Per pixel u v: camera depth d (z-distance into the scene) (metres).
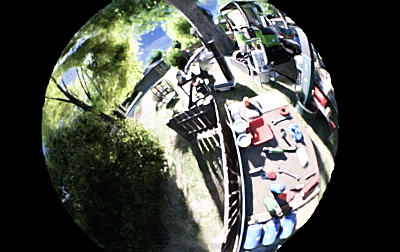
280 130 0.474
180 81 1.910
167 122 1.524
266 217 0.221
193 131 1.786
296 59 0.406
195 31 1.171
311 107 0.450
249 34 0.812
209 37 3.583
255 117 0.673
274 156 0.431
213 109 1.242
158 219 1.231
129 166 1.121
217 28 3.036
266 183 0.377
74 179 0.293
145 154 1.334
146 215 0.871
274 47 1.046
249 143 0.543
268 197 0.302
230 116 0.849
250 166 0.514
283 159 0.372
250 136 0.563
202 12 2.161
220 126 0.892
